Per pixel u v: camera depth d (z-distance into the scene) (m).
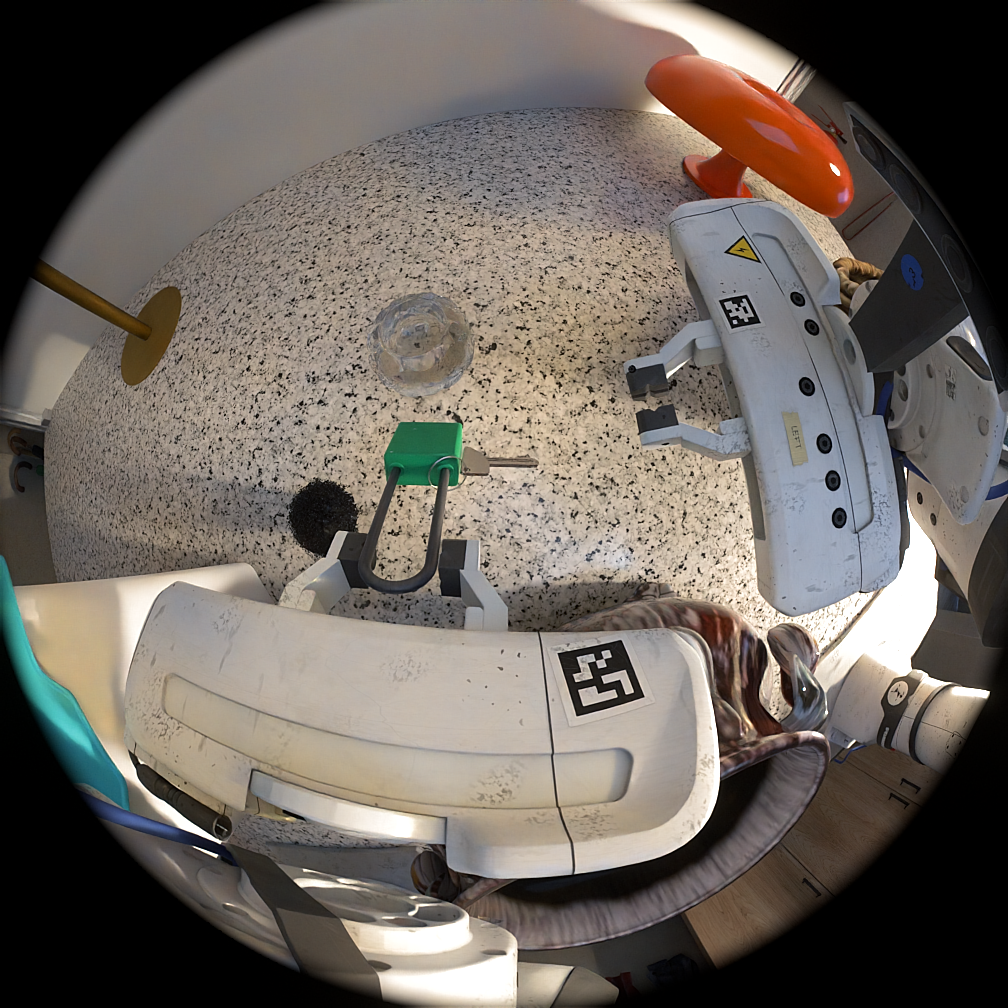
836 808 0.531
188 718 0.065
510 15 0.132
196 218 0.276
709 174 0.329
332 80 0.181
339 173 0.325
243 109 0.150
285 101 0.178
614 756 0.077
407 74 0.219
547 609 0.315
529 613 0.314
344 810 0.050
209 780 0.051
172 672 0.073
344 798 0.061
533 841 0.052
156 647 0.078
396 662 0.094
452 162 0.331
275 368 0.312
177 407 0.303
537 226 0.331
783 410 0.117
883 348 0.073
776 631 0.202
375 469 0.313
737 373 0.127
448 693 0.089
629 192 0.340
